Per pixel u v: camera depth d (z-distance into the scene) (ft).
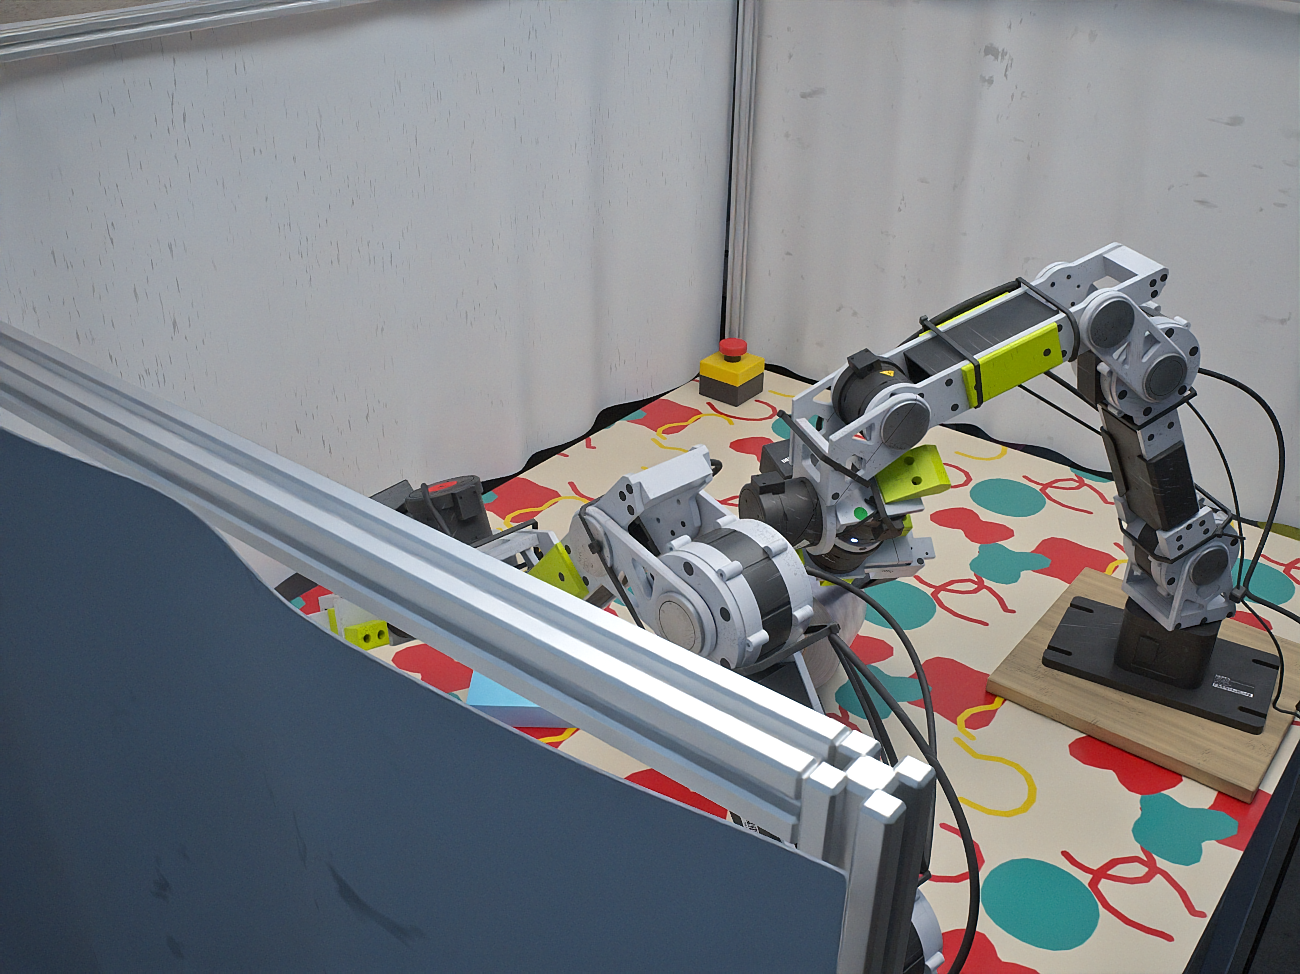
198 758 1.310
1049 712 3.970
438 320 4.787
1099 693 4.004
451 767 0.912
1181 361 3.341
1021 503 5.157
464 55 4.447
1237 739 3.816
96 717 1.382
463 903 0.980
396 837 1.000
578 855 0.866
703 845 0.796
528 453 5.427
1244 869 5.489
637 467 5.385
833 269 5.871
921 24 5.130
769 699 0.882
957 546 4.866
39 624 1.366
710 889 0.811
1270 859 6.850
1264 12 4.349
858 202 5.640
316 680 0.984
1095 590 4.510
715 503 2.634
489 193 4.724
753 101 5.700
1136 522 3.883
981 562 4.769
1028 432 5.580
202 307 3.885
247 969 1.480
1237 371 4.882
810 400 3.322
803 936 0.786
